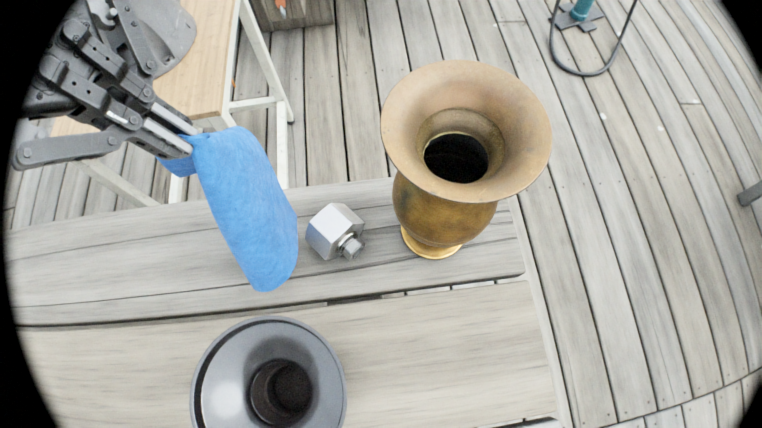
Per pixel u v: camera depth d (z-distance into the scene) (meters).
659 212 1.164
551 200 1.174
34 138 0.145
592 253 1.109
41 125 1.289
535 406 0.359
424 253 0.413
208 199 0.263
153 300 0.394
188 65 0.631
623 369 0.981
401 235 0.426
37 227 0.424
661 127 1.296
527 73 1.375
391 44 1.418
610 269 1.091
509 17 1.495
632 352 0.998
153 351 0.373
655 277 1.081
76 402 0.347
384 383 0.367
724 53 1.493
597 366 0.985
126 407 0.350
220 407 0.237
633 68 1.406
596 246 1.118
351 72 1.362
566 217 1.155
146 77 0.200
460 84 0.255
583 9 1.426
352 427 0.351
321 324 0.388
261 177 0.312
